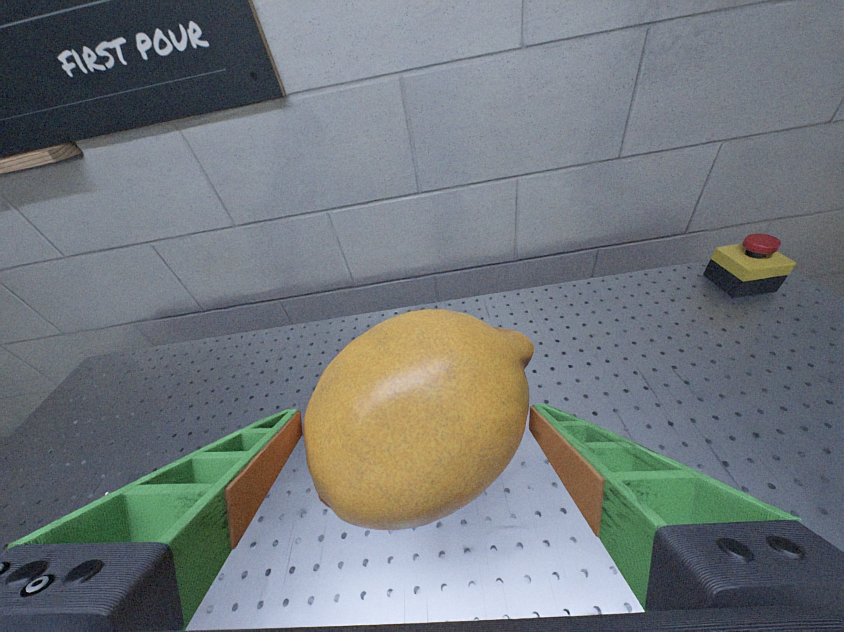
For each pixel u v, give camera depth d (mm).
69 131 536
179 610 59
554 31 500
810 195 705
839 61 543
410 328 112
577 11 486
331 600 295
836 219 748
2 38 455
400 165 619
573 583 278
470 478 100
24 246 684
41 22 447
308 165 610
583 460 85
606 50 519
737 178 671
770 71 549
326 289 803
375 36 493
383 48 503
